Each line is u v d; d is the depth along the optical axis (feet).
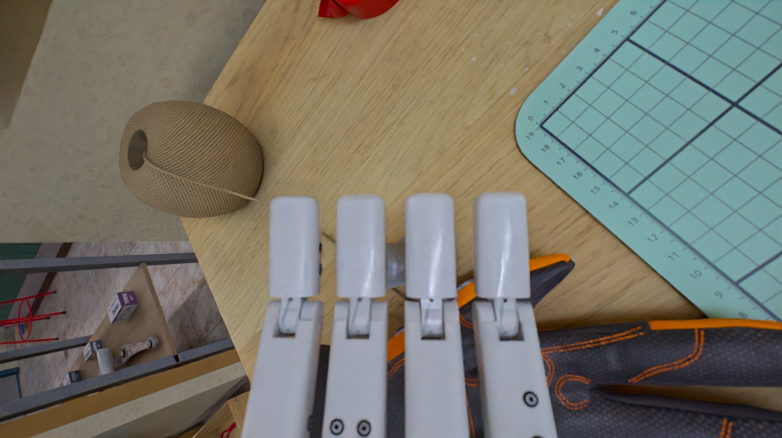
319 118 0.799
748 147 0.418
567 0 0.539
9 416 3.028
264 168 0.890
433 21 0.659
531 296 0.481
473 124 0.610
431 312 0.303
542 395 0.259
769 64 0.411
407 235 0.310
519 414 0.254
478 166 0.602
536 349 0.277
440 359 0.278
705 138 0.440
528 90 0.564
